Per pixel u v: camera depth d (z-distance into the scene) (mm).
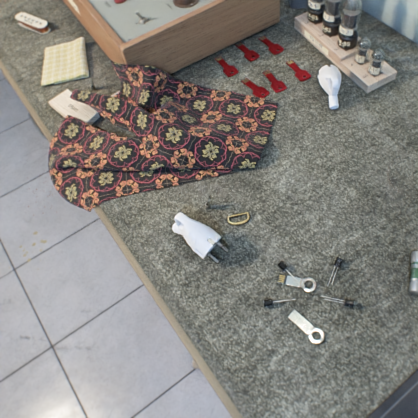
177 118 694
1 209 1634
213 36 799
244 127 721
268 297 566
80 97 720
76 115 747
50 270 1486
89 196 667
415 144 693
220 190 662
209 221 633
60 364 1314
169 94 773
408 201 636
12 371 1308
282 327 543
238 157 672
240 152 674
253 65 815
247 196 654
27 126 1866
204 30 779
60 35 893
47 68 828
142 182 672
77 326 1374
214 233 584
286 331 540
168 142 667
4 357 1332
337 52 788
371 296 560
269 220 629
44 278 1471
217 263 583
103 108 704
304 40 848
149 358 1310
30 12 942
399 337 530
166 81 764
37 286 1456
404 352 520
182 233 593
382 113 733
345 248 599
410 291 552
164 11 772
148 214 644
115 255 1506
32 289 1451
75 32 896
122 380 1279
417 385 497
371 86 753
